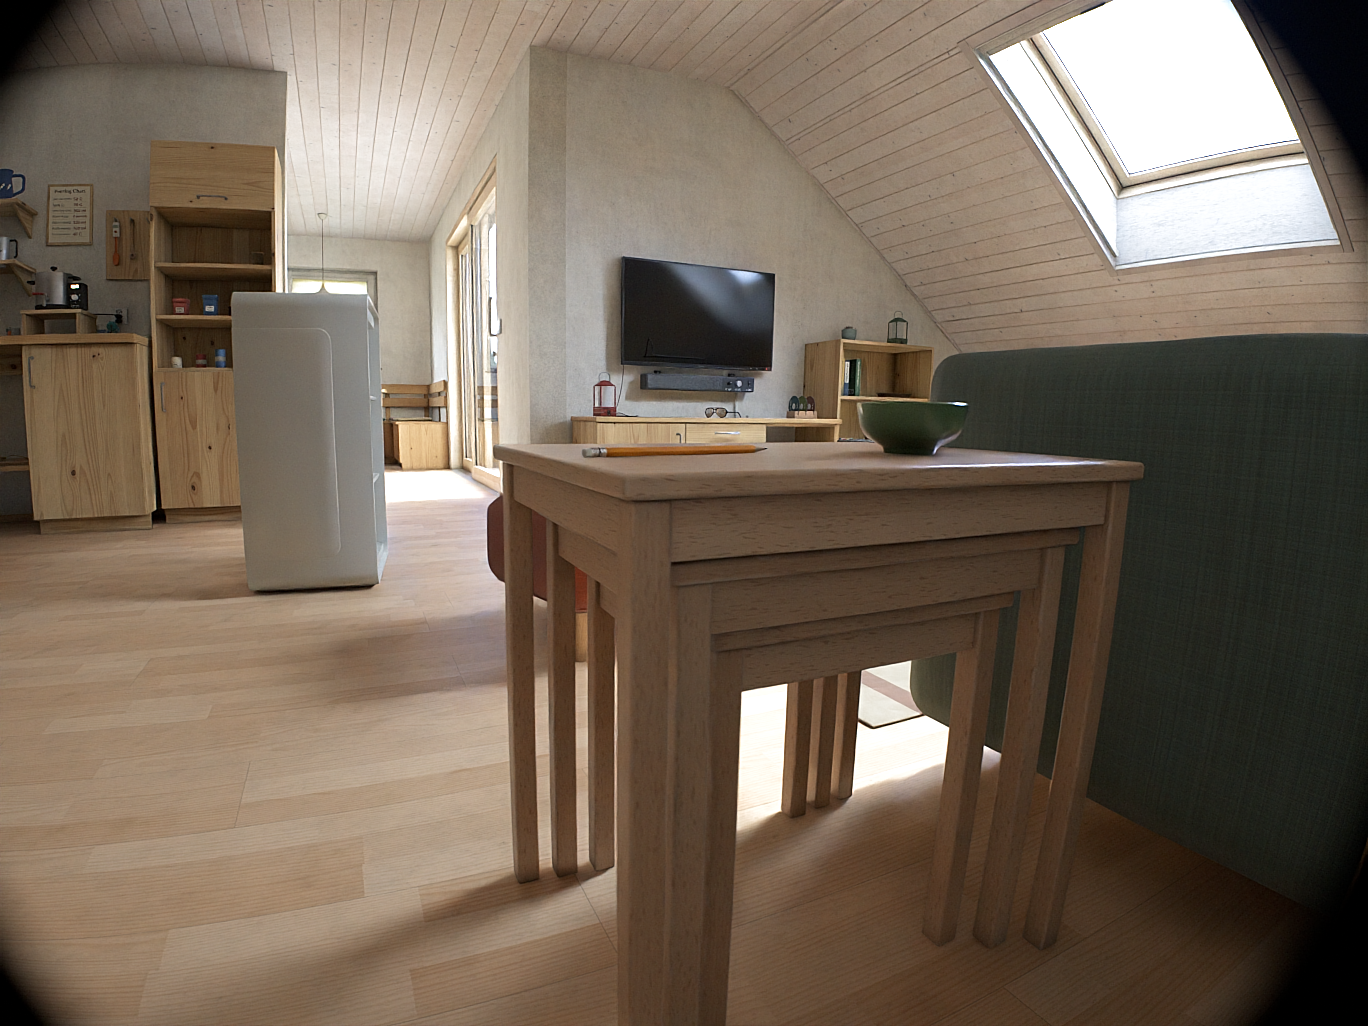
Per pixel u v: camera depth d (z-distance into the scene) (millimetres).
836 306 4256
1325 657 510
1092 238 3164
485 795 955
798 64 3330
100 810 846
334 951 645
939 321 4572
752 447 600
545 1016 583
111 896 683
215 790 926
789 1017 584
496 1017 579
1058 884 636
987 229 3575
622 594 410
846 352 4313
